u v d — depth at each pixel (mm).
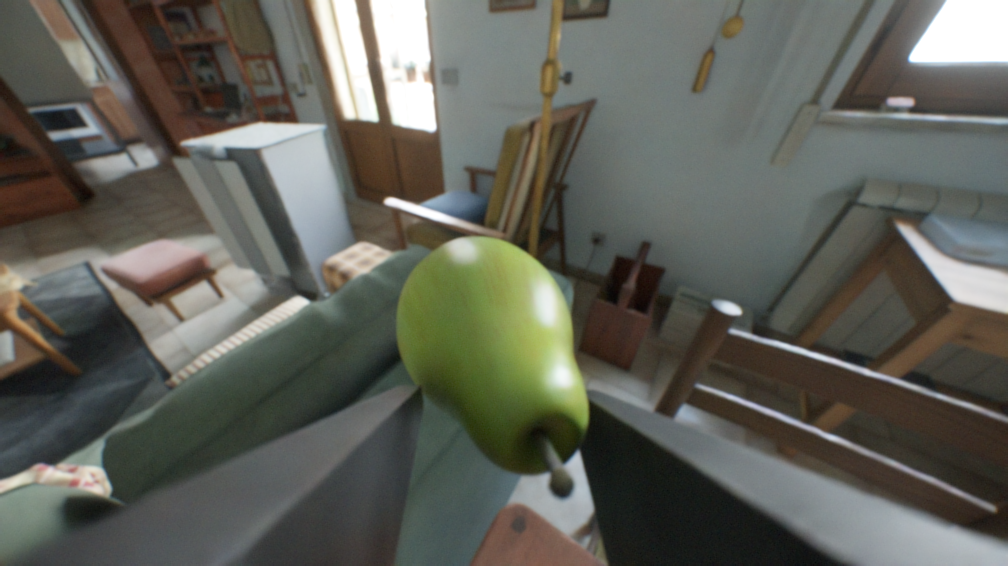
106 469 305
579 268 1895
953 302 660
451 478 389
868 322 1153
